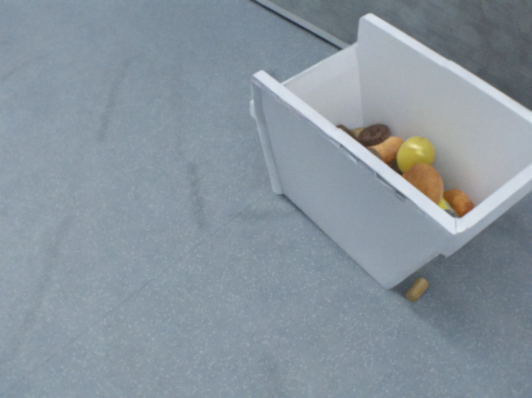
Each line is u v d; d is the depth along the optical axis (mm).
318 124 947
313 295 1102
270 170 1196
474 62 1196
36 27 1673
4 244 1218
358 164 910
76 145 1373
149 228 1217
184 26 1612
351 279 1116
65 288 1145
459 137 1064
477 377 984
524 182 841
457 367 998
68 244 1207
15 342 1082
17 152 1375
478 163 1057
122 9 1687
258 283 1125
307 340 1050
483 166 1050
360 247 1086
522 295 1068
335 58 1165
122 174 1309
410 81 1096
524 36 1071
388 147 1168
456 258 1125
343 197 1038
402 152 1098
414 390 981
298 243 1171
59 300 1130
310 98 1167
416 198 840
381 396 979
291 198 1222
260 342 1053
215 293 1118
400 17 1277
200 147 1339
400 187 854
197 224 1215
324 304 1089
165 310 1104
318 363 1023
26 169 1340
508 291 1075
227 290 1120
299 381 1006
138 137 1372
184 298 1116
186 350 1053
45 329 1094
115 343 1070
